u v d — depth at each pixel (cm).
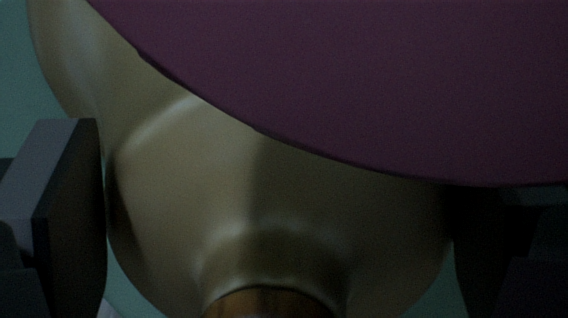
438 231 16.2
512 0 9.4
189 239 15.8
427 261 16.4
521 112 9.9
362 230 15.6
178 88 15.8
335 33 9.6
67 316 13.5
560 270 9.4
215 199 15.5
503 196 12.6
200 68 9.9
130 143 16.0
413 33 9.6
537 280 9.3
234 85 10.0
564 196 12.6
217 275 15.1
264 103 10.0
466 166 10.3
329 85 9.9
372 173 15.5
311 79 9.9
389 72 9.8
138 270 16.8
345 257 15.6
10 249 11.5
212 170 15.5
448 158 10.2
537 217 12.4
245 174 15.4
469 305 15.1
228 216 15.5
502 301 9.0
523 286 9.2
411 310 24.4
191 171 15.6
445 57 9.7
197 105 15.5
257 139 15.3
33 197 13.1
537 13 9.4
